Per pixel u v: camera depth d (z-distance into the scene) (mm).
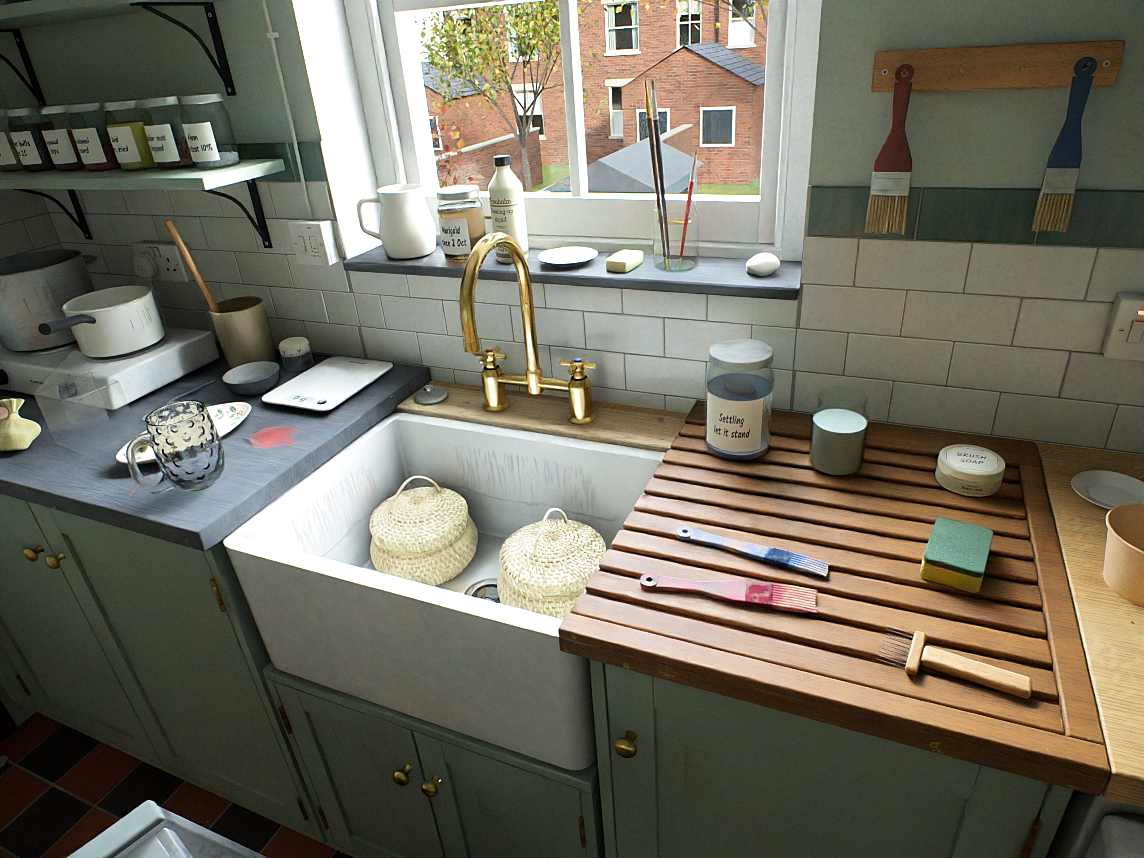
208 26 1361
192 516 1077
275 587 1071
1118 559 792
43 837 1600
